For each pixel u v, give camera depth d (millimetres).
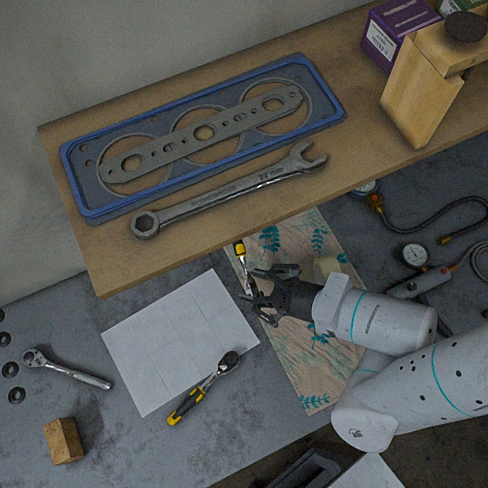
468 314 983
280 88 629
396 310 715
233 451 888
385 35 603
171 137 600
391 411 638
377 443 679
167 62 628
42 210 789
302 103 624
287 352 961
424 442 1700
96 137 607
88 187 576
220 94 631
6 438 908
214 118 611
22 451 898
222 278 1032
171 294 1020
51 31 515
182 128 606
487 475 1650
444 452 1684
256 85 637
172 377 947
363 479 833
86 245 547
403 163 587
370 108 617
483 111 610
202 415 916
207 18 594
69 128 618
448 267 1001
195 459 884
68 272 1024
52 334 991
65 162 587
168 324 992
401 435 1711
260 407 919
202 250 541
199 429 905
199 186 575
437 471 1660
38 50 528
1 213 747
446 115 609
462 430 1713
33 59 535
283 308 844
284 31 676
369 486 828
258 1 607
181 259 537
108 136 607
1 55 513
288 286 856
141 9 541
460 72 638
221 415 915
